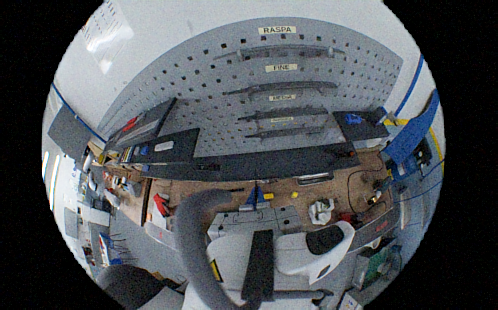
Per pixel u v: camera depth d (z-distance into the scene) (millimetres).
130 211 710
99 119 283
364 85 175
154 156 368
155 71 185
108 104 233
